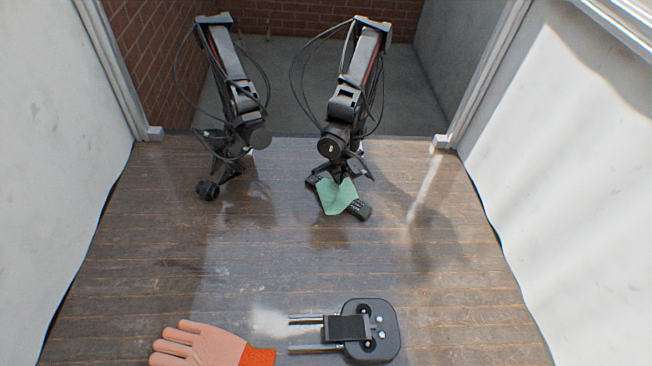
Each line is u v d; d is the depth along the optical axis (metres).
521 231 0.890
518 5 0.856
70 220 0.789
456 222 1.015
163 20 1.752
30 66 0.674
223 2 2.917
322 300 0.823
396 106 2.596
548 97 0.807
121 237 0.885
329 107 0.816
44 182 0.705
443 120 2.533
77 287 0.791
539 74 0.833
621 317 0.622
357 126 1.044
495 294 0.873
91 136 0.879
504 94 0.965
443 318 0.820
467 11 2.247
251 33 3.133
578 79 0.722
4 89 0.607
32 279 0.683
